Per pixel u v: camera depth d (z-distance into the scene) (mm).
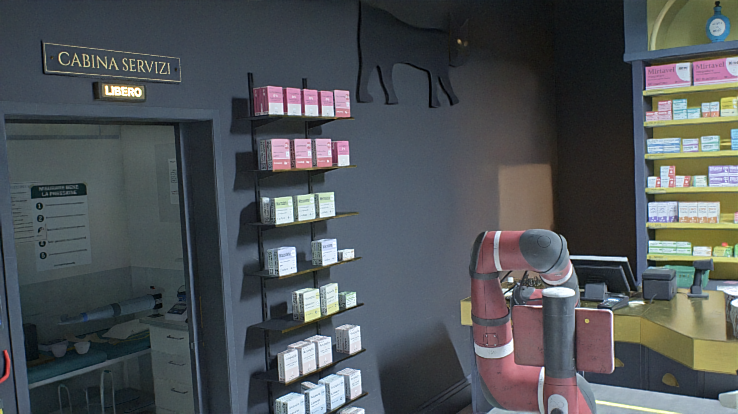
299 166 3224
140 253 5146
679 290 3612
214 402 3204
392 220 4263
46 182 4674
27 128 4562
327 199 3397
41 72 2402
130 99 2672
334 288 3451
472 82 5169
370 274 4067
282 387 3435
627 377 3202
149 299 4427
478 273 1755
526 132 6034
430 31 4586
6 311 2300
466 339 5086
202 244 3154
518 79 5890
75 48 2500
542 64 6356
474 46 5198
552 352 1691
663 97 4927
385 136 4199
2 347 2288
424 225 4583
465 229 5072
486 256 1734
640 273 4844
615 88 6299
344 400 3513
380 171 4154
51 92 2434
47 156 4679
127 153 5133
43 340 4653
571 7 6469
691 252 4691
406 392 4397
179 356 4273
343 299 3533
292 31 3497
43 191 4654
